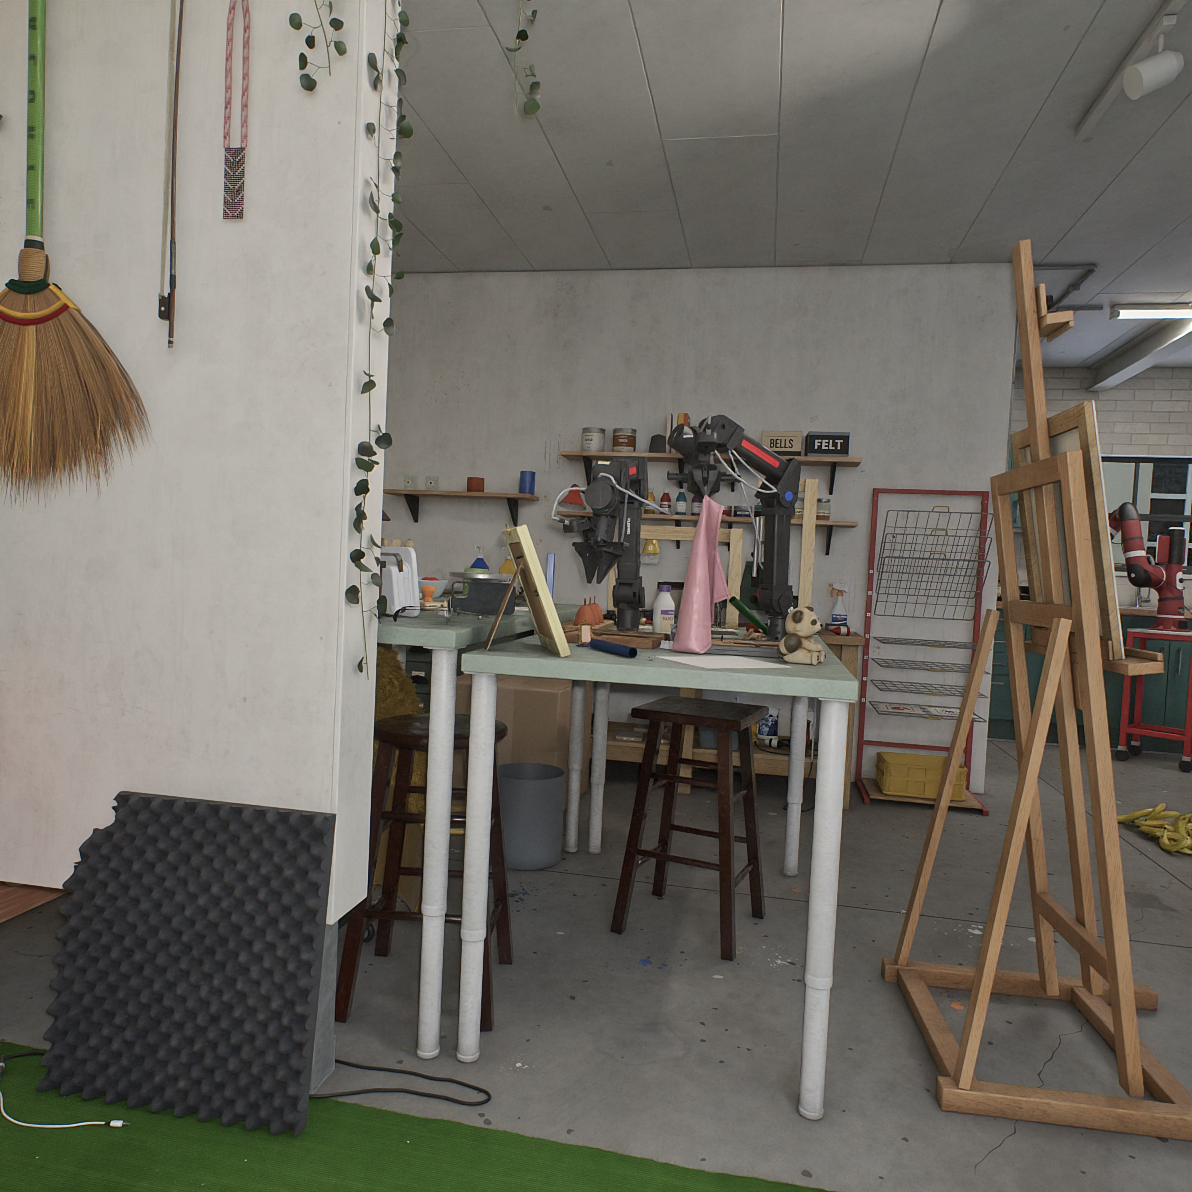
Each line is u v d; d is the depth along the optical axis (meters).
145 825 1.599
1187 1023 2.040
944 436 4.160
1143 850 3.392
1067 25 2.355
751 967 2.213
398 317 4.669
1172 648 5.373
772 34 2.453
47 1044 1.729
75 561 1.641
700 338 4.366
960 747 2.093
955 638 4.179
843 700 1.555
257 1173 1.394
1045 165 3.137
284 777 1.572
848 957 2.299
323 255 1.526
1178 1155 1.560
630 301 4.428
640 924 2.445
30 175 1.596
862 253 4.059
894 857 3.150
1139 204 3.415
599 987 2.068
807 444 4.122
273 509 1.559
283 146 1.534
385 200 1.610
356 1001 1.949
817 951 1.590
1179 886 2.994
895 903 2.701
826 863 1.581
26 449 1.587
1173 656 5.374
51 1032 1.579
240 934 1.545
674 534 2.894
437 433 4.648
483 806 1.709
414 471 4.679
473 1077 1.685
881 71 2.606
